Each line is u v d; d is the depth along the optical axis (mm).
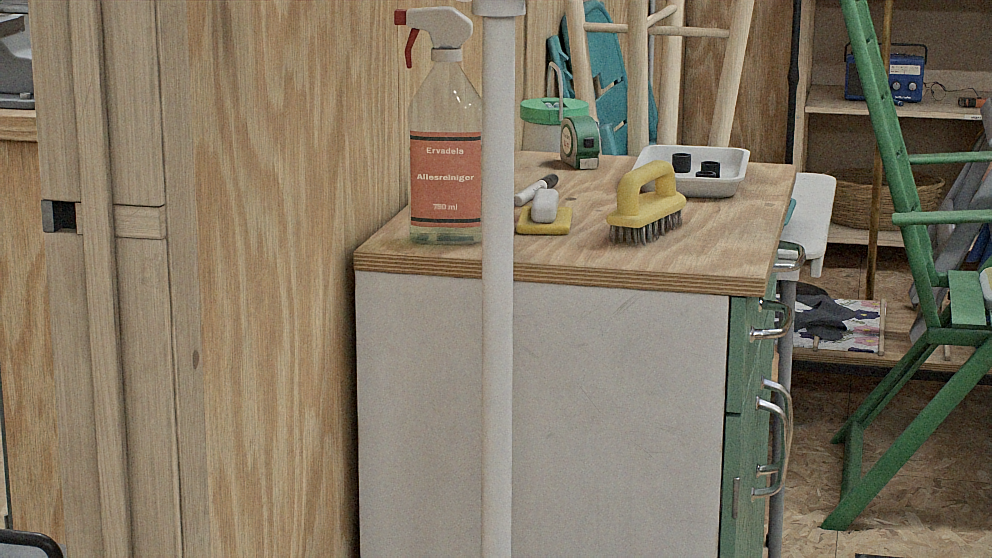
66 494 1595
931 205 5102
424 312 2035
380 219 2188
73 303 1539
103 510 1577
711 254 2021
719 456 2002
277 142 1795
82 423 1571
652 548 2053
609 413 2018
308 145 1893
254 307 1760
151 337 1531
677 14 3029
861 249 5369
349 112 2031
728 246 2056
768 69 5360
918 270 3212
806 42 4903
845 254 5311
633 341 1988
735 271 1951
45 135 1501
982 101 4934
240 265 1713
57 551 2122
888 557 3229
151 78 1465
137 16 1452
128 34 1458
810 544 3288
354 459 2146
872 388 4136
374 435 2094
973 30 5172
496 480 1814
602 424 2024
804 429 3872
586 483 2049
